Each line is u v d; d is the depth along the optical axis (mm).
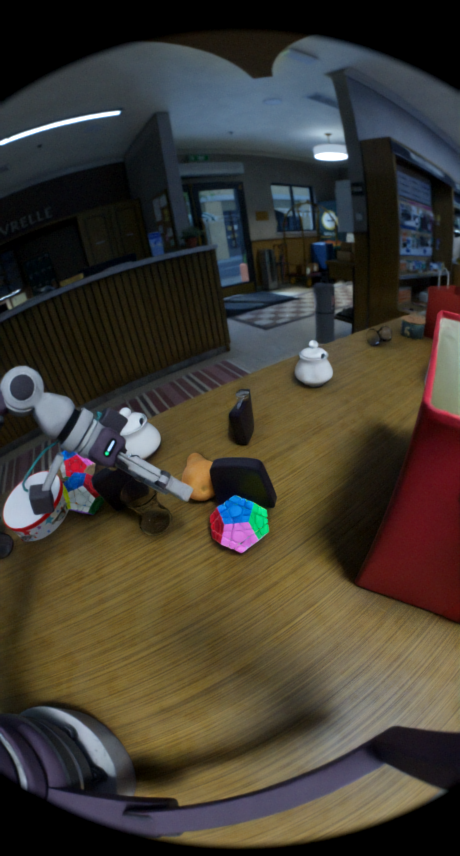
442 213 2091
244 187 3884
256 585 356
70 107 963
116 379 2342
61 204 2649
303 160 3965
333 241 5013
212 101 1538
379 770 132
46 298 1646
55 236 2872
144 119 1677
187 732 206
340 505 437
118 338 2174
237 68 937
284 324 3384
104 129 1632
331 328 2665
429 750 53
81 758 126
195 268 2211
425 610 278
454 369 336
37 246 2798
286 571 366
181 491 301
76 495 447
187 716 223
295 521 428
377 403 631
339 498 447
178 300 2291
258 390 737
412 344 874
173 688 252
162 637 308
